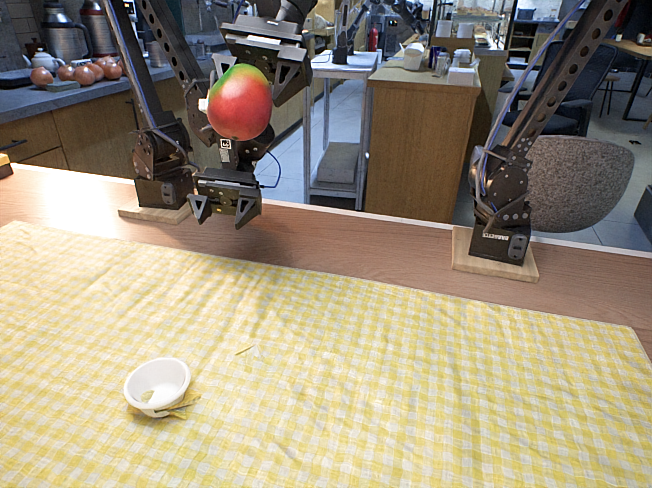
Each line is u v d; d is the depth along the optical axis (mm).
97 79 1830
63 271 751
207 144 729
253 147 671
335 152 3088
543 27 8097
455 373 568
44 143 1597
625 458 468
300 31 486
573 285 752
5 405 508
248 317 656
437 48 2348
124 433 480
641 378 569
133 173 2098
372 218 965
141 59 834
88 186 1076
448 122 2088
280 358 584
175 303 682
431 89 2034
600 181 1571
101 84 1811
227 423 495
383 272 773
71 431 481
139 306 673
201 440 475
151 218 918
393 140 2207
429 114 2094
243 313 664
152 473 441
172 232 882
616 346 620
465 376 564
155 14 708
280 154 3768
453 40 2571
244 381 548
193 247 833
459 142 2120
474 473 450
